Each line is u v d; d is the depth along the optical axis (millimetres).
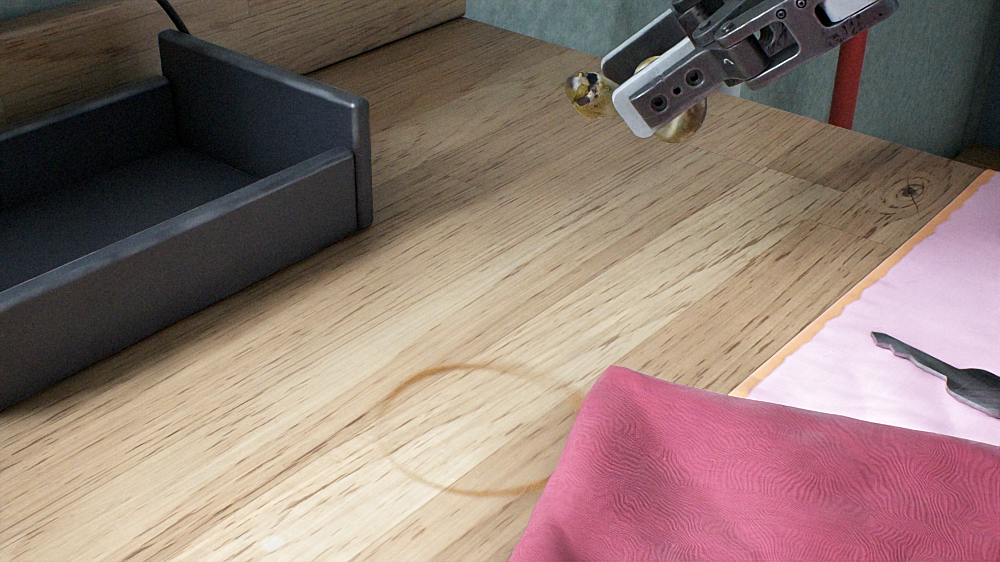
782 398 446
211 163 592
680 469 385
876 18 431
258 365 460
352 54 728
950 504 375
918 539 364
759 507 370
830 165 615
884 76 1454
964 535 367
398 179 594
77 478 403
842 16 434
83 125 564
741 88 1177
